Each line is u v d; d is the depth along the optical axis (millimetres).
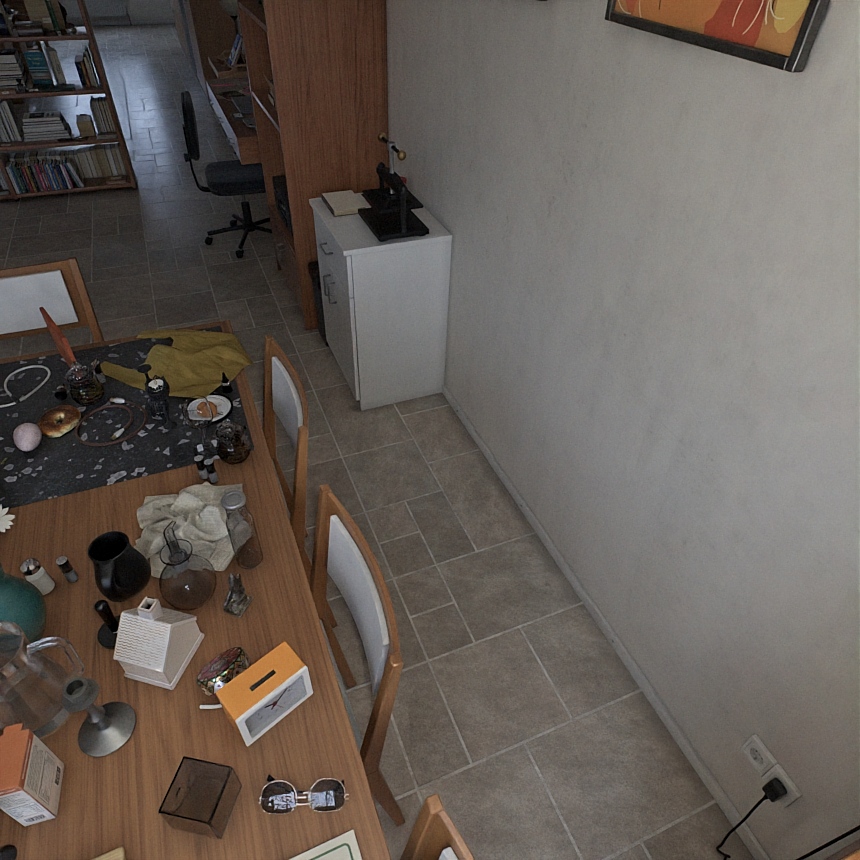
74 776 957
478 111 1991
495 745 1735
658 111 1279
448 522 2342
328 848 892
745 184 1126
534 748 1732
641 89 1309
